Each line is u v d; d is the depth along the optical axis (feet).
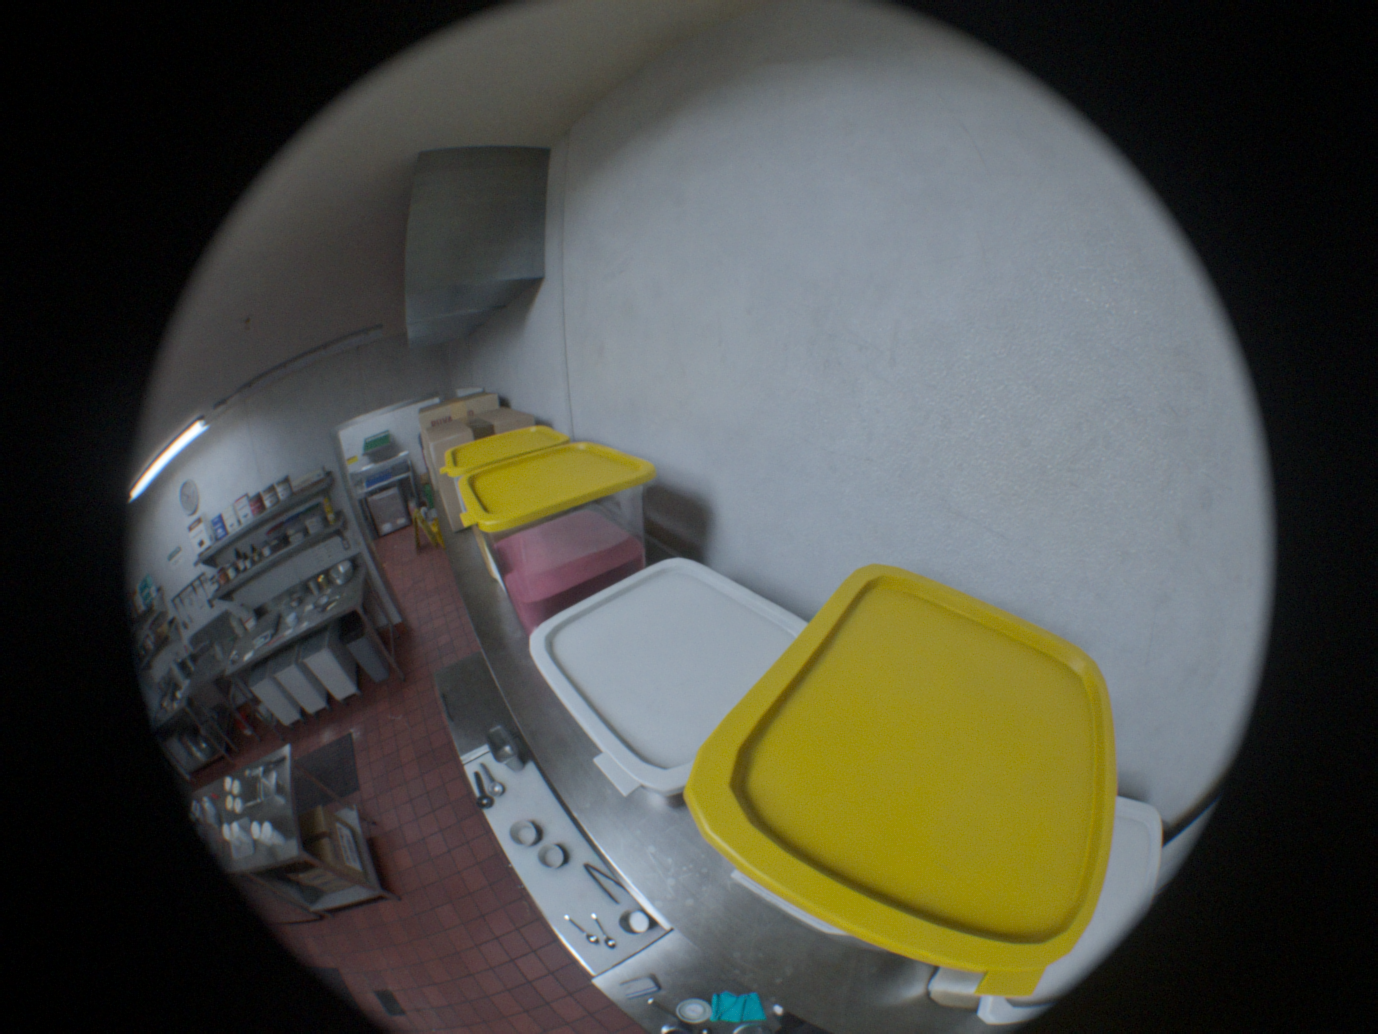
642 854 0.662
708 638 0.935
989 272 0.443
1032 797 0.233
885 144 0.398
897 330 0.687
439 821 4.476
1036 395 0.494
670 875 0.615
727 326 1.054
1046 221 0.251
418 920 2.322
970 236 0.425
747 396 1.119
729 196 0.792
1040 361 0.453
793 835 0.278
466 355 4.474
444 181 0.941
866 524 0.973
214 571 2.926
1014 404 0.545
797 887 0.212
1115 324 0.251
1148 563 0.341
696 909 0.535
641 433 1.635
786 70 0.339
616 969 1.568
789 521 1.189
